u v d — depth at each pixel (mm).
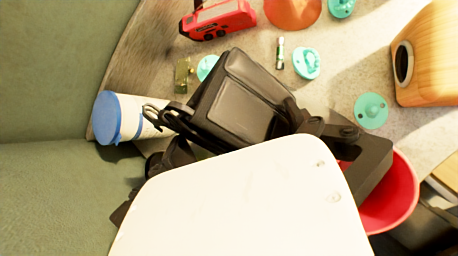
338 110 291
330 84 294
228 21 317
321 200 58
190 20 323
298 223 53
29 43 225
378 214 205
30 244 193
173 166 146
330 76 294
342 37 281
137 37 337
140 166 438
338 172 68
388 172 230
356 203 75
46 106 281
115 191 332
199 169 101
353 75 278
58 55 254
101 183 325
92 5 250
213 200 73
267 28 332
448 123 223
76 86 309
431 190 722
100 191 309
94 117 305
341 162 281
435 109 228
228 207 67
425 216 864
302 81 312
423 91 167
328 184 63
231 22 321
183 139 173
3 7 202
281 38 311
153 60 405
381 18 252
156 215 76
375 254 636
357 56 273
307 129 113
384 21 250
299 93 314
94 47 296
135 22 312
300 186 66
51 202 234
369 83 268
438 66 157
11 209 210
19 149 271
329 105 296
